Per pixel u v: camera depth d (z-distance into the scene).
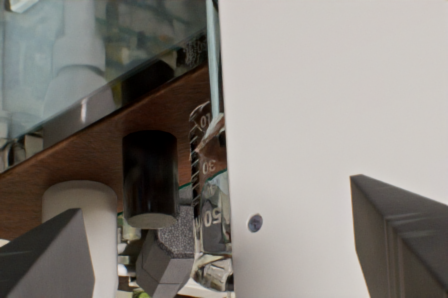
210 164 0.356
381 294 0.118
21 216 0.480
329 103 0.220
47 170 0.429
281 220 0.220
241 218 0.226
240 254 0.224
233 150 0.233
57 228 0.121
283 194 0.221
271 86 0.231
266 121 0.229
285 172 0.222
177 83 0.361
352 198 0.127
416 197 0.115
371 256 0.121
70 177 0.437
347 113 0.216
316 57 0.225
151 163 0.391
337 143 0.216
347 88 0.218
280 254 0.217
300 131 0.222
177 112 0.382
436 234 0.103
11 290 0.103
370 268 0.122
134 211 0.386
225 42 0.243
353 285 0.205
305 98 0.224
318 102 0.221
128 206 0.389
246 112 0.233
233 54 0.240
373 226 0.117
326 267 0.210
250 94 0.234
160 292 0.513
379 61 0.214
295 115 0.224
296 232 0.216
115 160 0.422
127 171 0.394
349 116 0.216
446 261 0.095
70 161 0.421
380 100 0.212
